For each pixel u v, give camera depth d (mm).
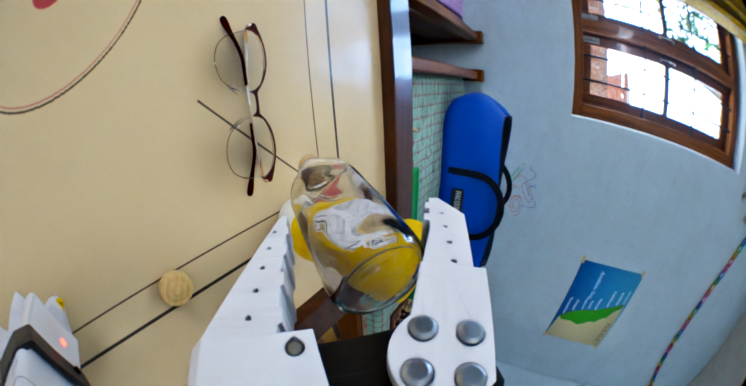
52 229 78
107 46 90
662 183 633
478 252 1026
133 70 113
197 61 151
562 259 1091
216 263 201
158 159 145
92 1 65
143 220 142
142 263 143
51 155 74
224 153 190
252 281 70
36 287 61
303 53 229
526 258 1226
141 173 136
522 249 1228
